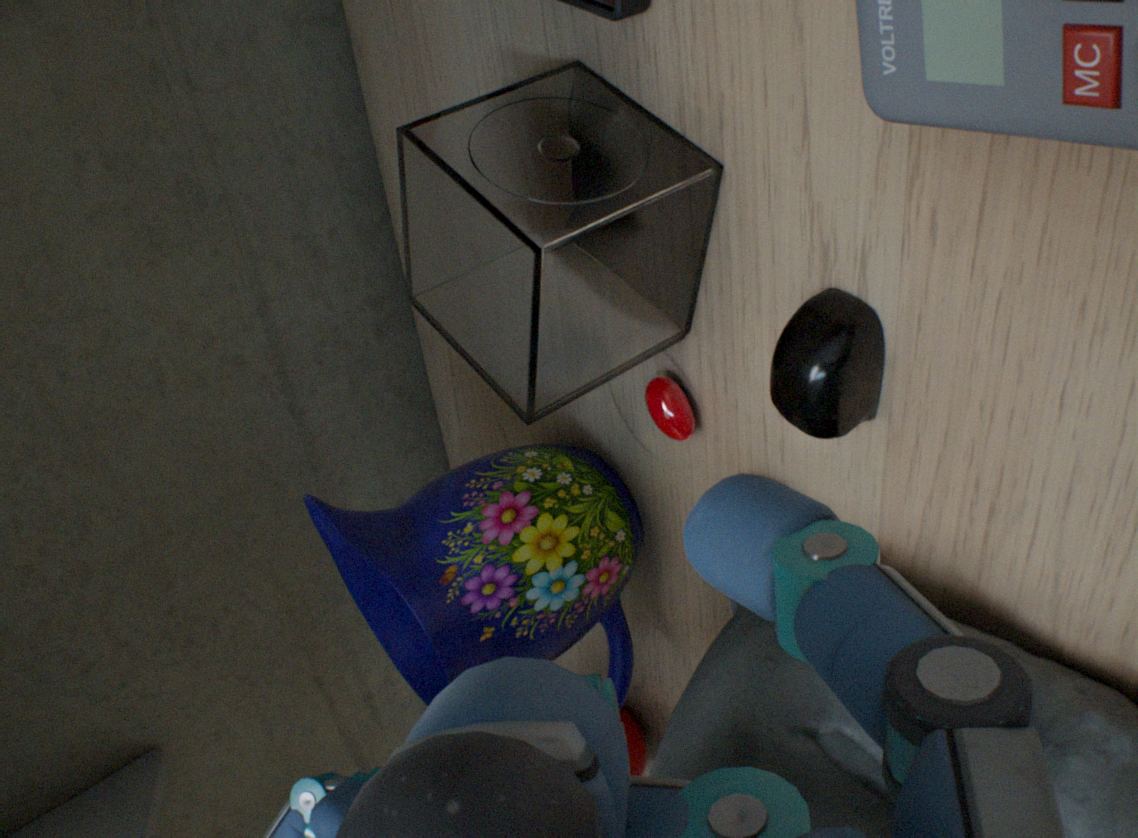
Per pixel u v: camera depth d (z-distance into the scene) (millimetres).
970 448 306
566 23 368
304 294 563
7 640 534
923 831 92
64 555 536
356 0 487
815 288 329
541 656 462
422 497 468
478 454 626
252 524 605
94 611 561
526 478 464
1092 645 301
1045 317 264
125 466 538
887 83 247
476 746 58
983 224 267
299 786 338
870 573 125
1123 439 261
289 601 647
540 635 452
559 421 518
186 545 582
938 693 104
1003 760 95
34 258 464
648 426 451
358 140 544
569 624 460
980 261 273
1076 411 269
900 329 308
